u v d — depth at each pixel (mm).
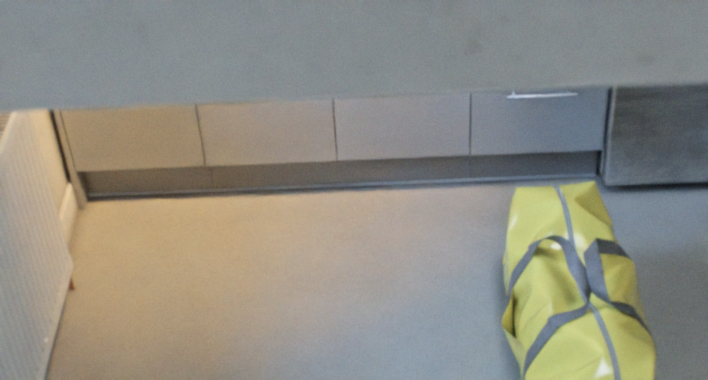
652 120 3390
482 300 3268
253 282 3375
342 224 3548
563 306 2845
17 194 2822
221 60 381
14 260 2780
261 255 3461
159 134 3480
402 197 3630
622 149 3458
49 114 3450
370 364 3109
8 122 2787
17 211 2814
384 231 3513
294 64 382
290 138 3487
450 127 3459
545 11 368
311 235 3517
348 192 3663
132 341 3221
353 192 3661
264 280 3379
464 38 375
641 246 3400
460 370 3075
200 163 3549
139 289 3378
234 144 3503
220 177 3667
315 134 3478
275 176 3664
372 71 384
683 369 3034
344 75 385
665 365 3048
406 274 3365
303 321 3244
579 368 2665
